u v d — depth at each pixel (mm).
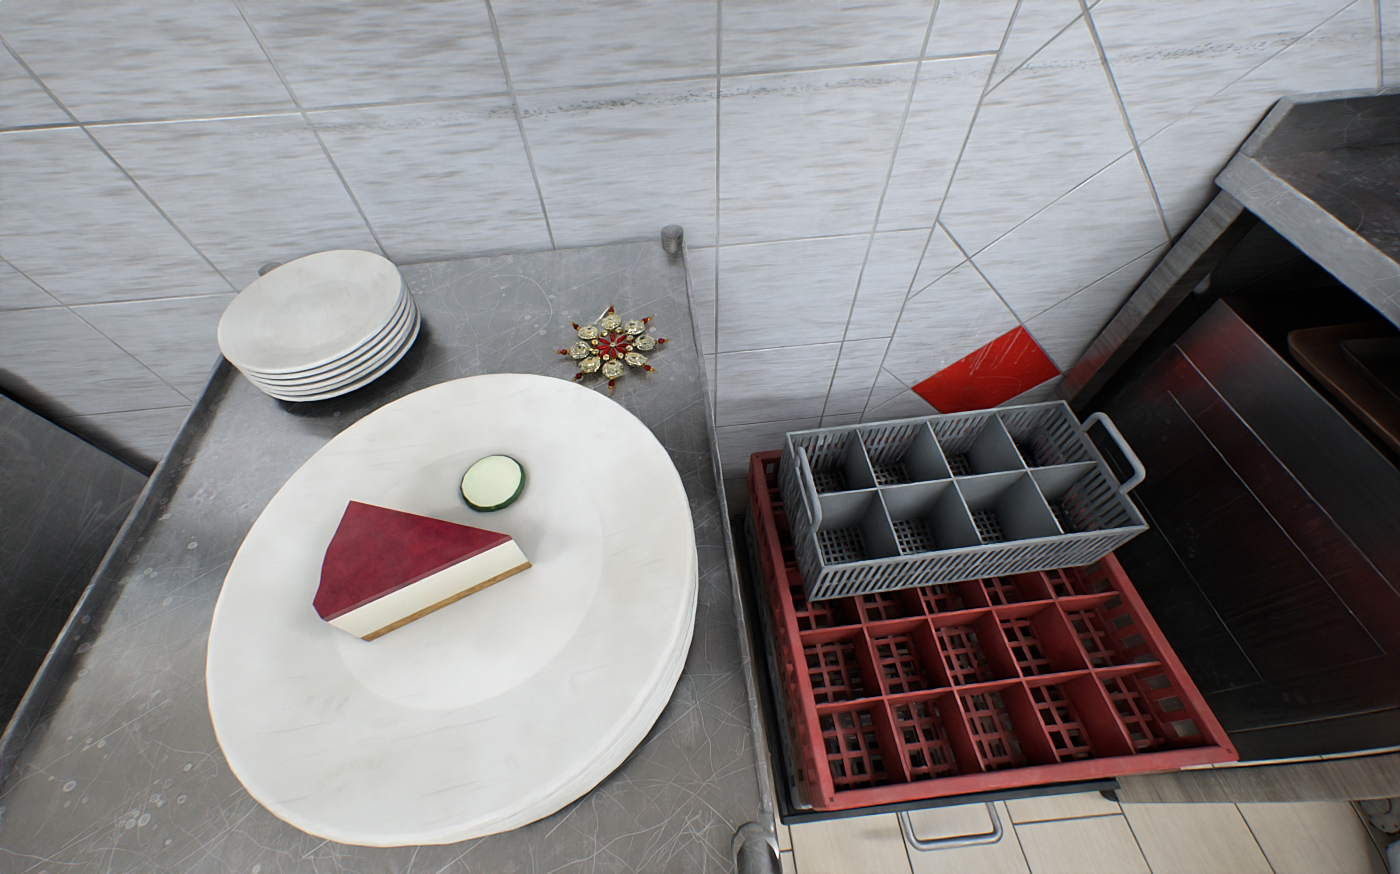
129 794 333
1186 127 629
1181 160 663
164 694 364
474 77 517
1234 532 776
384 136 552
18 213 583
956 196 672
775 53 525
